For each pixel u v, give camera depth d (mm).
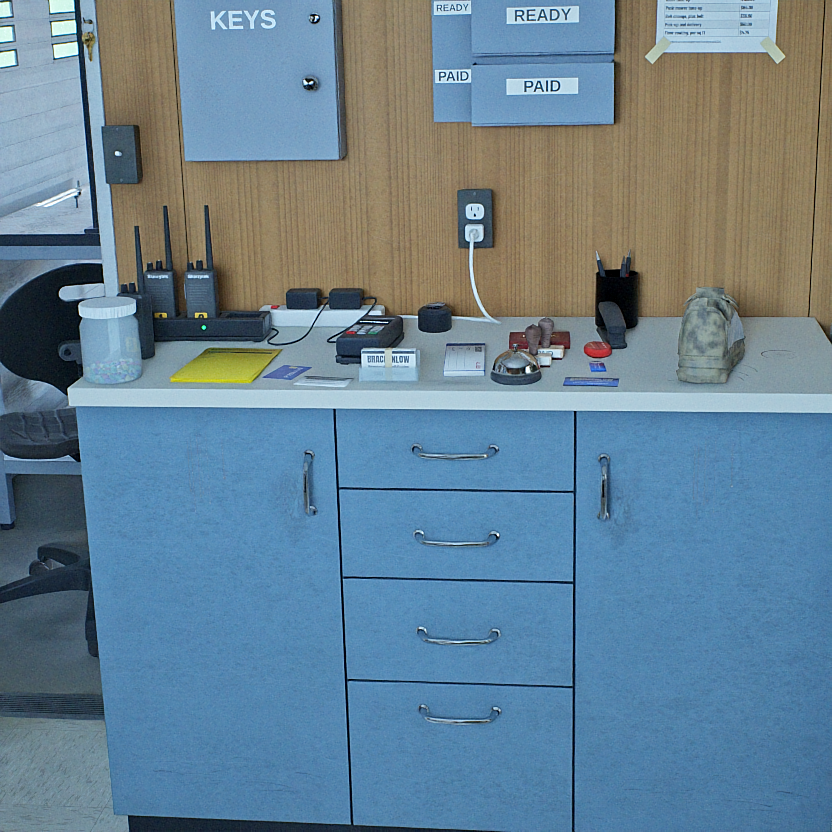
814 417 2404
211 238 2980
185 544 2599
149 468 2566
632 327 2829
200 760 2719
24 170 5185
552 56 2798
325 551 2572
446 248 2930
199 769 2725
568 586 2537
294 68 2774
